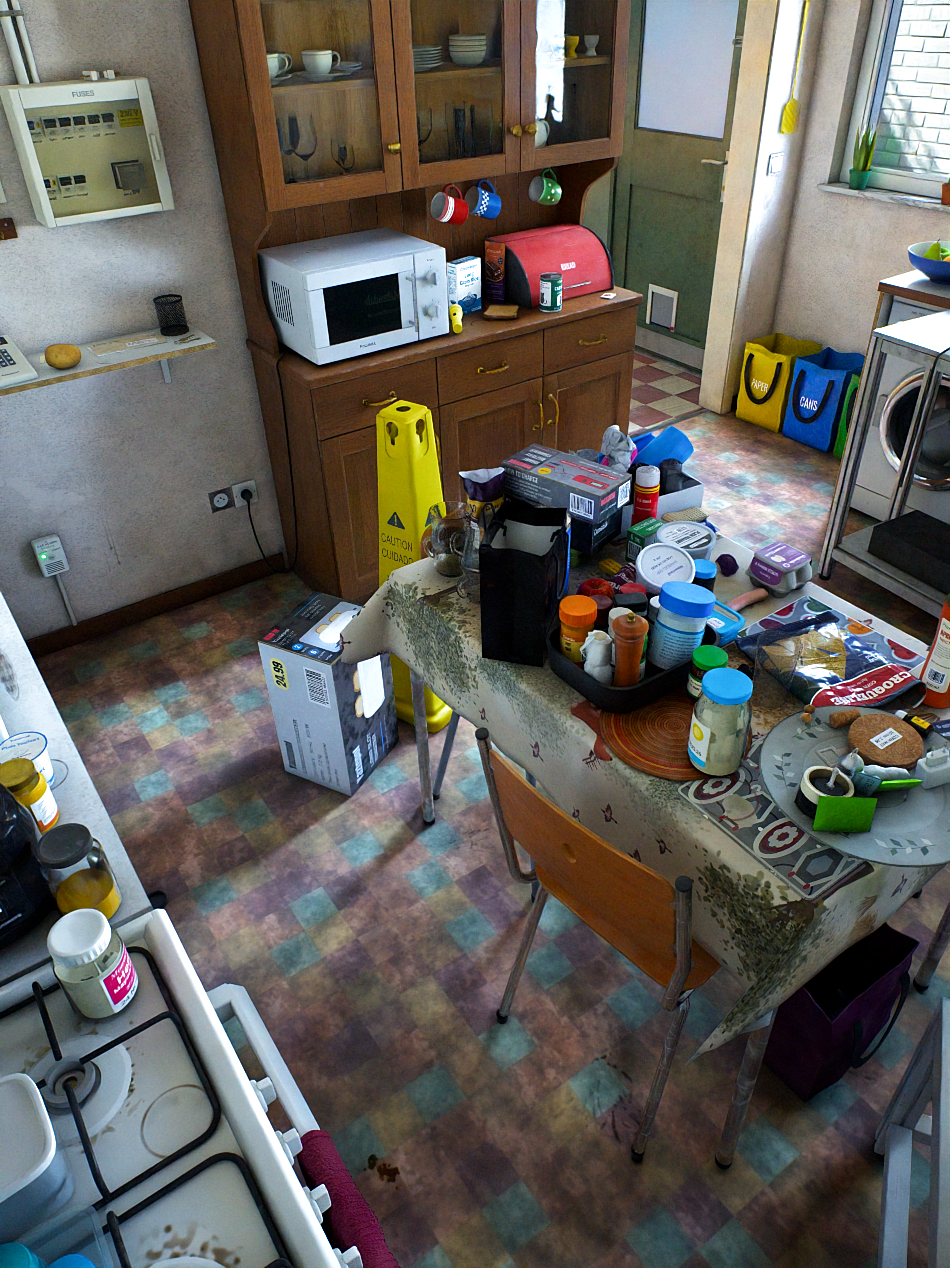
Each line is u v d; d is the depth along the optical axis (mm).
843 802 1209
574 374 3160
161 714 2736
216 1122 891
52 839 1041
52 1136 800
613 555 1935
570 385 3174
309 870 2245
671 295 4849
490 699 1716
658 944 1334
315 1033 1898
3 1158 787
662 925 1289
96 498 2850
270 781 2496
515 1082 1804
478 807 2399
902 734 1349
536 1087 1795
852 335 4031
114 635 3073
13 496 2701
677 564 1713
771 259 4132
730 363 4294
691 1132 1718
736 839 1299
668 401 4591
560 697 1563
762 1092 1775
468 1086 1800
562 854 1387
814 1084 1707
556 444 3282
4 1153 791
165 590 3145
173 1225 824
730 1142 1603
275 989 1983
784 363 4066
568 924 2098
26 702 1431
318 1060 1851
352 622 1963
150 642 3035
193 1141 877
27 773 1164
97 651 3002
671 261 4774
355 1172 1676
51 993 1017
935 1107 1318
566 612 1548
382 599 1939
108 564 2978
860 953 1847
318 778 2468
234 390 2943
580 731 1495
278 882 2217
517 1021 1908
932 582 2909
